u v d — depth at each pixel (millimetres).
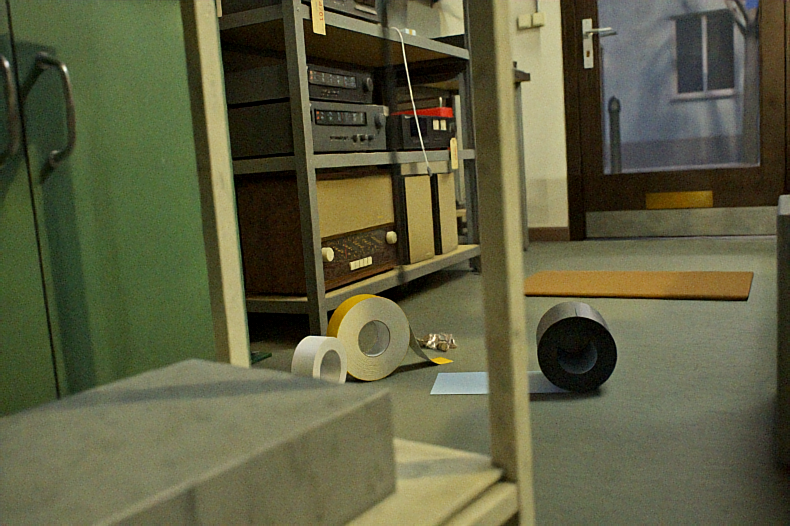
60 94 988
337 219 2110
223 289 959
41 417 676
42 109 964
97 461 558
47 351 970
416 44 2446
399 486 714
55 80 981
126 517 467
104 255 1052
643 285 2446
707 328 1851
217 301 969
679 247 3372
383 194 2365
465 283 2791
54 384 980
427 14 3485
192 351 1208
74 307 1008
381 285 2235
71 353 1003
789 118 3351
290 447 585
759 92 3411
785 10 3296
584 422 1265
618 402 1353
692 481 1013
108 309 1058
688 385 1421
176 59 1176
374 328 2121
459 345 1856
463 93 2960
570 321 1406
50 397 974
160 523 488
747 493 966
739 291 2202
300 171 1896
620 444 1159
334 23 2004
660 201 3671
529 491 756
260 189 2031
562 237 3915
